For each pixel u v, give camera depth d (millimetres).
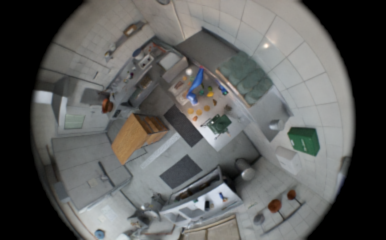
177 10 456
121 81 1641
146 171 2503
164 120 2381
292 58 211
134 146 1434
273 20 140
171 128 2353
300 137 367
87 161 1458
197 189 2062
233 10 232
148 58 1471
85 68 834
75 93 924
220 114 1339
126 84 1594
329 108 121
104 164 1947
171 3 368
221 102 1334
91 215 855
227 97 1319
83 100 1218
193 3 311
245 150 2074
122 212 1973
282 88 406
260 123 506
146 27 1136
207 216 1347
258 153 2013
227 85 537
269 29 197
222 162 2164
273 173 1208
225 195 1307
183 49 578
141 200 2608
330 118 126
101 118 2136
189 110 1365
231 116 1295
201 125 1295
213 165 2199
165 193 2421
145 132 1392
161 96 2393
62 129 890
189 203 1402
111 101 1847
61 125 593
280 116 478
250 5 146
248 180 1517
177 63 1161
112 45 889
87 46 574
